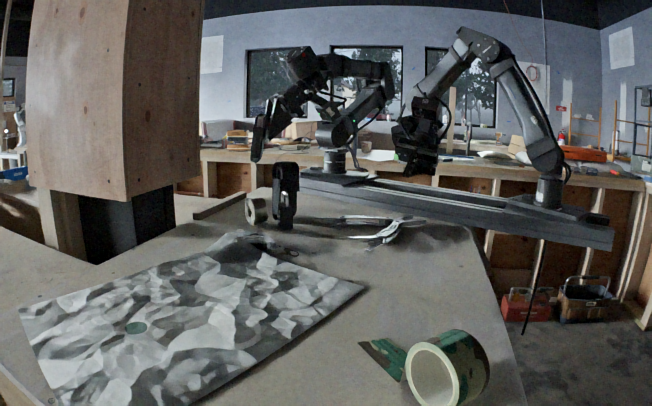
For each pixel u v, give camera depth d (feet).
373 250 1.965
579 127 18.478
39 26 1.684
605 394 3.763
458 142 18.771
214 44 23.613
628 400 3.408
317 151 8.532
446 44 19.877
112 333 1.023
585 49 17.373
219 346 1.054
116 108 1.577
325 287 1.513
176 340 1.054
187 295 1.367
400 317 1.279
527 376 4.762
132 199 1.959
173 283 1.456
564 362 4.891
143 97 1.718
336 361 1.021
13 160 16.698
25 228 3.196
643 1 10.968
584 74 17.735
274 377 0.933
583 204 6.818
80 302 1.174
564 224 1.921
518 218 2.163
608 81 16.577
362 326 1.222
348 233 2.244
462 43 2.507
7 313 0.953
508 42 18.812
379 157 7.611
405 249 1.979
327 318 1.275
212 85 24.200
